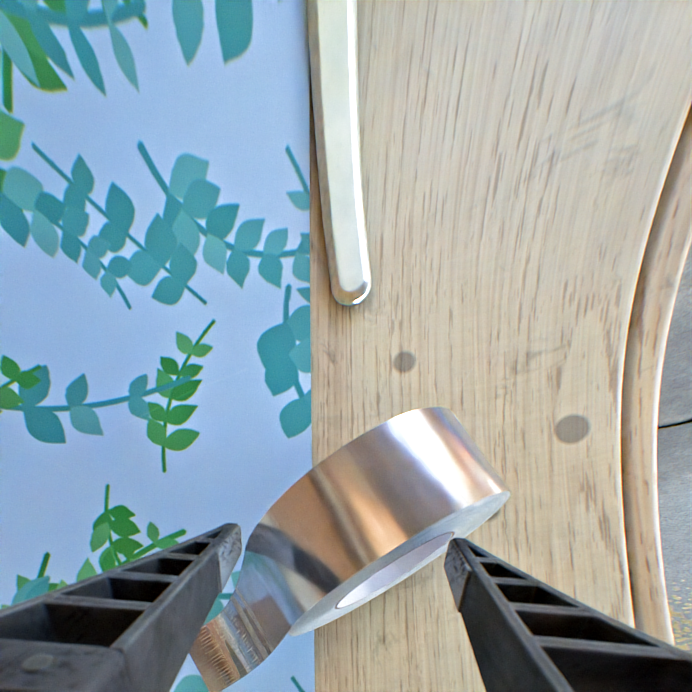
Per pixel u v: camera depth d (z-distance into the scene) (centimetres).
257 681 21.3
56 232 25.4
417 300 22.9
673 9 22.7
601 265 21.9
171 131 25.1
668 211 21.9
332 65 23.8
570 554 20.4
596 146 22.6
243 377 23.4
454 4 23.9
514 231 22.6
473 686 20.2
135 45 25.5
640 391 21.1
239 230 24.3
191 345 24.0
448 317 22.6
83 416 24.2
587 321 21.7
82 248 25.2
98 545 23.1
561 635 10.1
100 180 25.4
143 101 25.4
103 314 24.7
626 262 21.8
